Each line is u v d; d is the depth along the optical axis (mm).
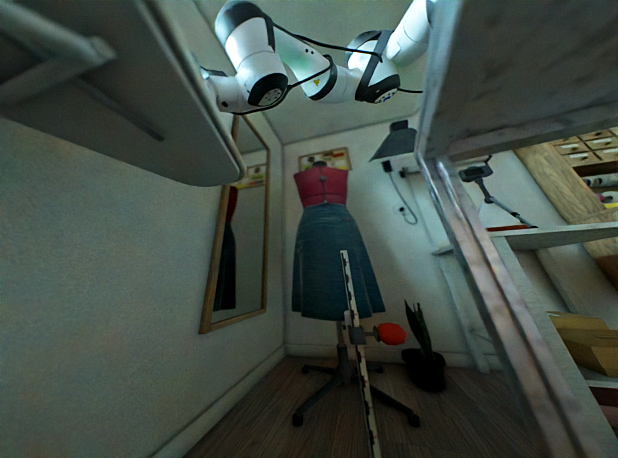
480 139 334
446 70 203
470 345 917
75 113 276
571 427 190
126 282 459
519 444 498
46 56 199
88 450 354
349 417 617
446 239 1152
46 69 202
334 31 1070
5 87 219
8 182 324
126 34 192
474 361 908
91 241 412
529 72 238
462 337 976
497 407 638
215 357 669
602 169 1023
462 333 982
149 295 502
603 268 921
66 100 257
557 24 192
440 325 1019
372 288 849
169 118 290
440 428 559
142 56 211
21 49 190
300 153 1830
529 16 186
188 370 567
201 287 667
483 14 160
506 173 1245
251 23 346
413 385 785
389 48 516
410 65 1256
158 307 518
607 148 985
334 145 1754
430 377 762
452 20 168
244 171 458
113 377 406
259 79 380
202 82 257
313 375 897
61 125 296
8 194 322
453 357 946
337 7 976
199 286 659
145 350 471
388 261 1220
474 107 285
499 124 319
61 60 195
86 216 412
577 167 995
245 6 335
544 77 245
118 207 472
